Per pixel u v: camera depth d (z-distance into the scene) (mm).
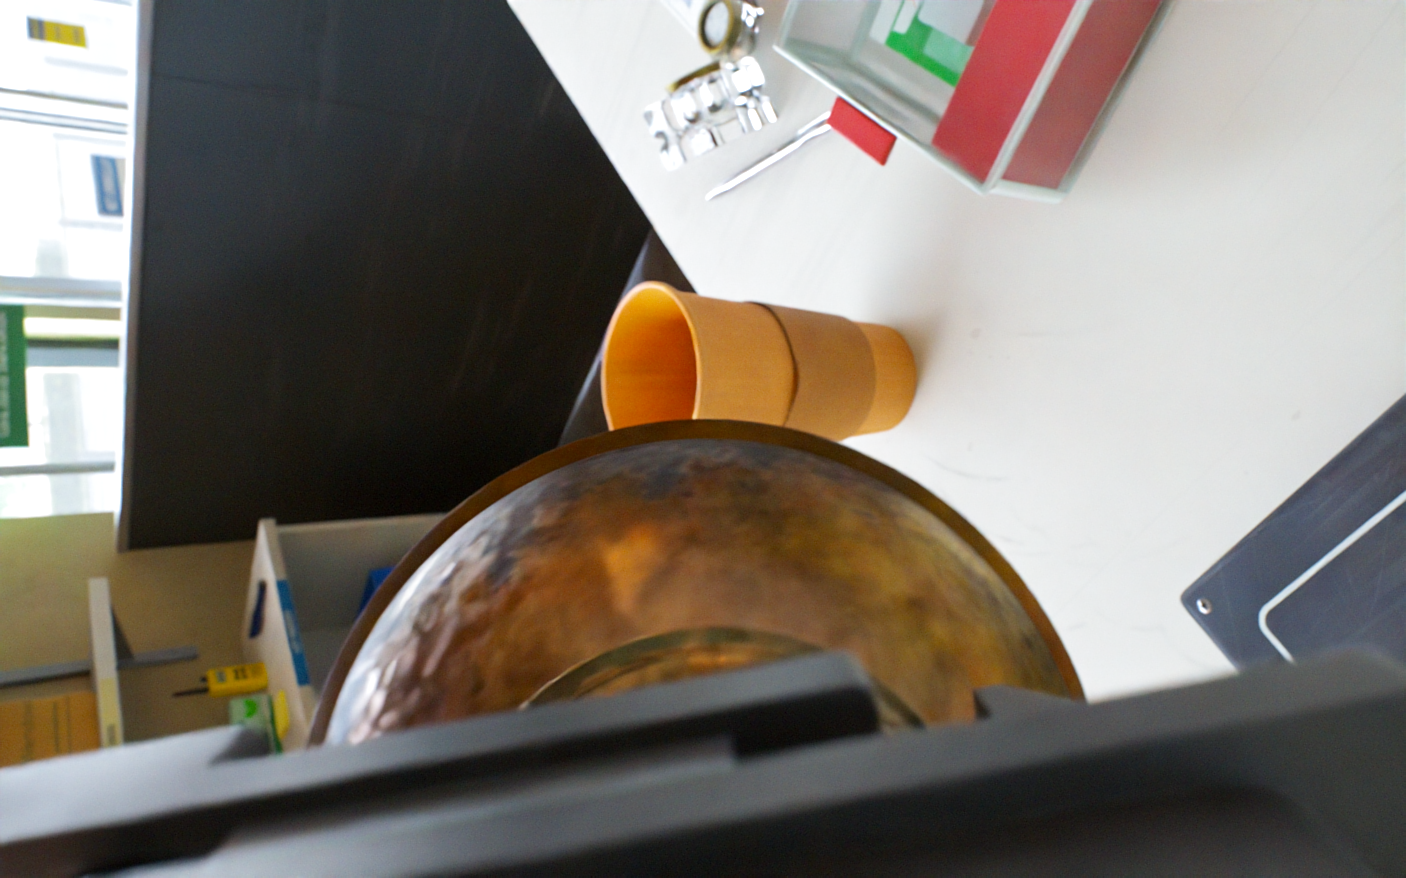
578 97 833
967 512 504
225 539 2598
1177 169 405
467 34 1876
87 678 2226
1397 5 339
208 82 1741
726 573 150
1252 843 55
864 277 559
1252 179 381
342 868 64
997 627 166
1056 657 182
